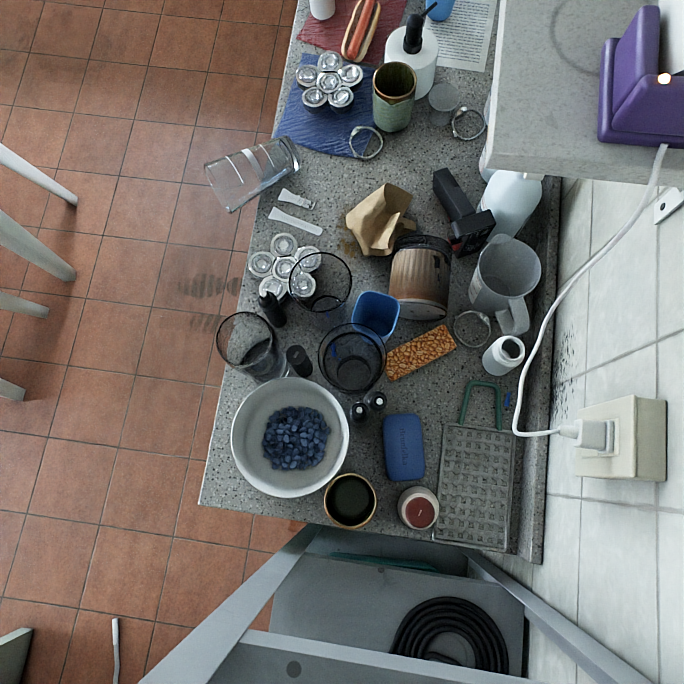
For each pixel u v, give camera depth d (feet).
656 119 0.913
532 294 2.639
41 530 5.287
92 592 5.127
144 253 5.958
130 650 4.990
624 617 1.488
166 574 5.135
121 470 5.392
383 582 2.293
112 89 6.502
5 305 5.244
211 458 2.517
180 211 6.064
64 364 5.688
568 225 2.397
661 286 1.513
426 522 2.058
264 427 2.501
